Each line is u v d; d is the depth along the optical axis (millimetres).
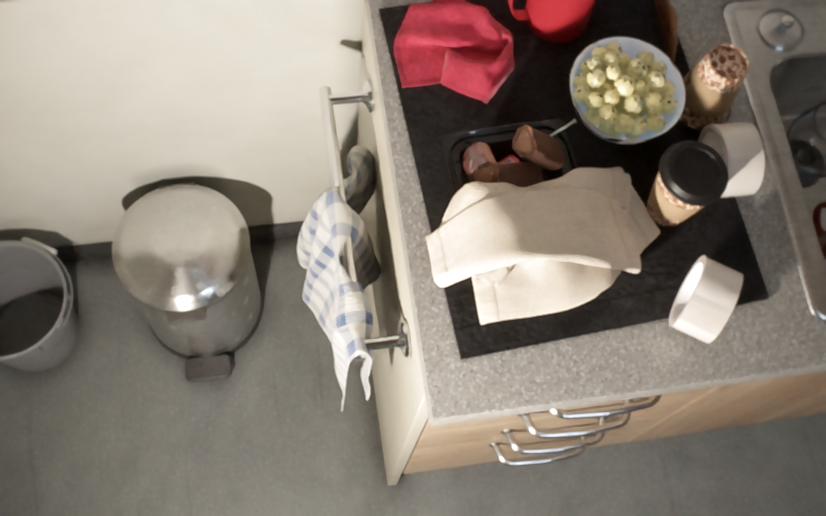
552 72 1290
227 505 1939
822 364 1182
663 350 1171
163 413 1992
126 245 1718
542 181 1181
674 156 1126
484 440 1593
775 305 1204
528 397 1136
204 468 1960
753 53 1332
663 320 1184
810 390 1633
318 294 1554
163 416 1990
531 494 1999
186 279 1701
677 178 1116
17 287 2013
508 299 1114
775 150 1280
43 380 1994
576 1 1220
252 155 1771
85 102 1512
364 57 1452
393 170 1236
